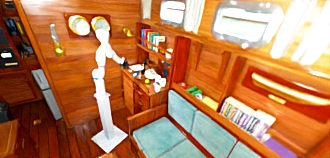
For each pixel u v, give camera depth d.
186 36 1.418
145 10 1.689
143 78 1.953
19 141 1.481
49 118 2.271
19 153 1.400
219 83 1.416
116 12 1.777
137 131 1.701
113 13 1.761
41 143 1.891
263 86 1.087
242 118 1.173
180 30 1.407
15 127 1.528
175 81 1.766
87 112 2.220
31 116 2.270
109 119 1.855
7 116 1.793
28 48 2.269
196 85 1.707
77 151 1.845
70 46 1.646
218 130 1.274
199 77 1.635
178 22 1.425
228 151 1.269
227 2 0.997
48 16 1.409
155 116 1.866
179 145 1.593
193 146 1.599
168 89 1.796
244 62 1.153
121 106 2.607
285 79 0.978
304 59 0.701
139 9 1.940
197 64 1.607
